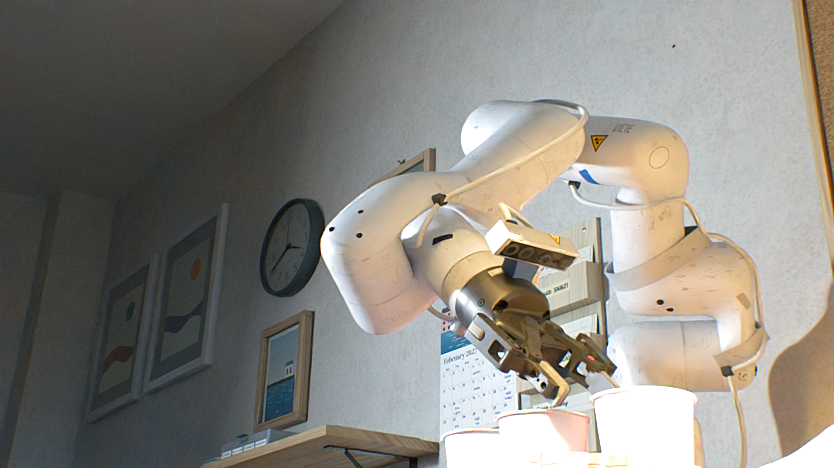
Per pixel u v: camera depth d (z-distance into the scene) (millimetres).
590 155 1202
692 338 1299
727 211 1537
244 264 2916
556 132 1117
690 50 1691
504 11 2169
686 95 1670
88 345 3809
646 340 1307
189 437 2902
